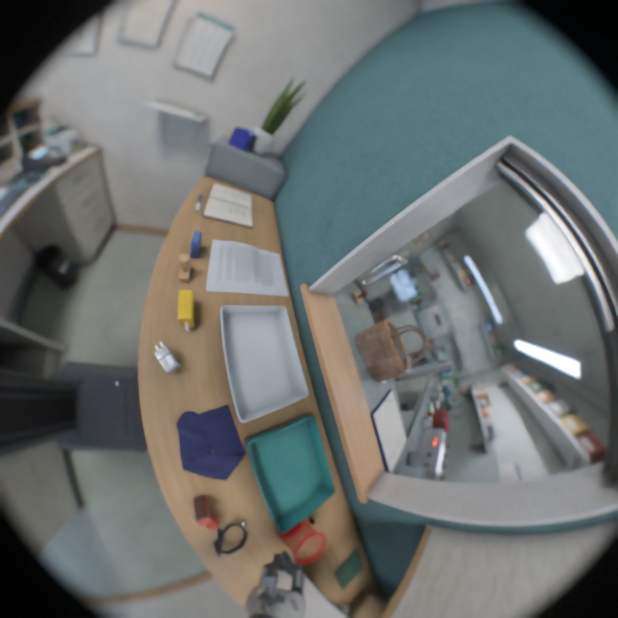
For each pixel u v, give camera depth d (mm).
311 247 450
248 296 412
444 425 925
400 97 150
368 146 265
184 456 151
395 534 142
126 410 310
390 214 252
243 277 413
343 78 276
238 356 323
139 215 632
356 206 315
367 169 279
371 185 277
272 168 562
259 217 596
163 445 137
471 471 444
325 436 371
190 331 269
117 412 272
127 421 291
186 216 343
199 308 302
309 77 273
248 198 579
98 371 268
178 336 246
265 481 214
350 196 328
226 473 175
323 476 286
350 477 295
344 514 248
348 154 321
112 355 435
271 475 229
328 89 353
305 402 387
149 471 307
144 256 749
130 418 309
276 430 270
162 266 259
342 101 309
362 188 297
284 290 517
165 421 162
